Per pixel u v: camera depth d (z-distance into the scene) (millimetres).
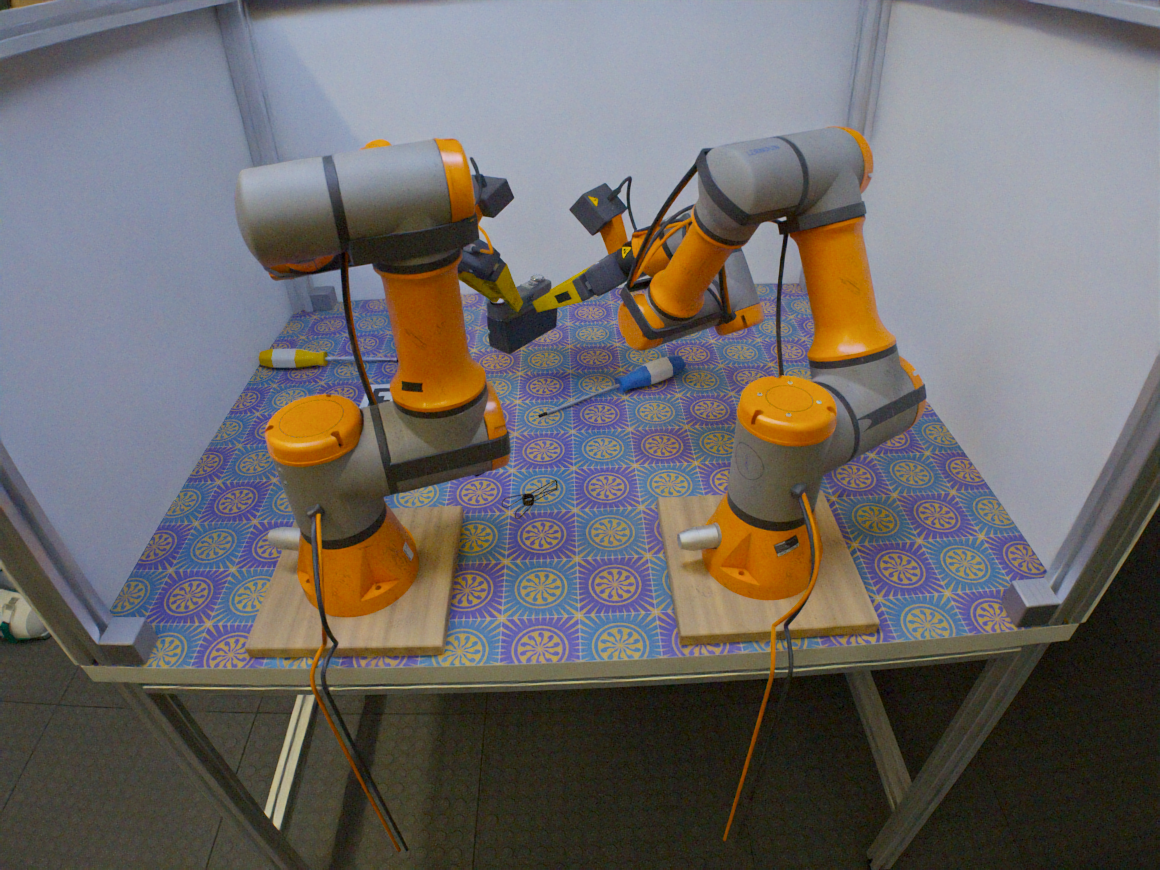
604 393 1042
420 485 661
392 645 669
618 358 1123
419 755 1341
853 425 640
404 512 821
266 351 1111
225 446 965
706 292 788
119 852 1166
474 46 1063
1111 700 1353
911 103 976
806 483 633
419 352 589
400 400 619
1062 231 676
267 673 673
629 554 781
